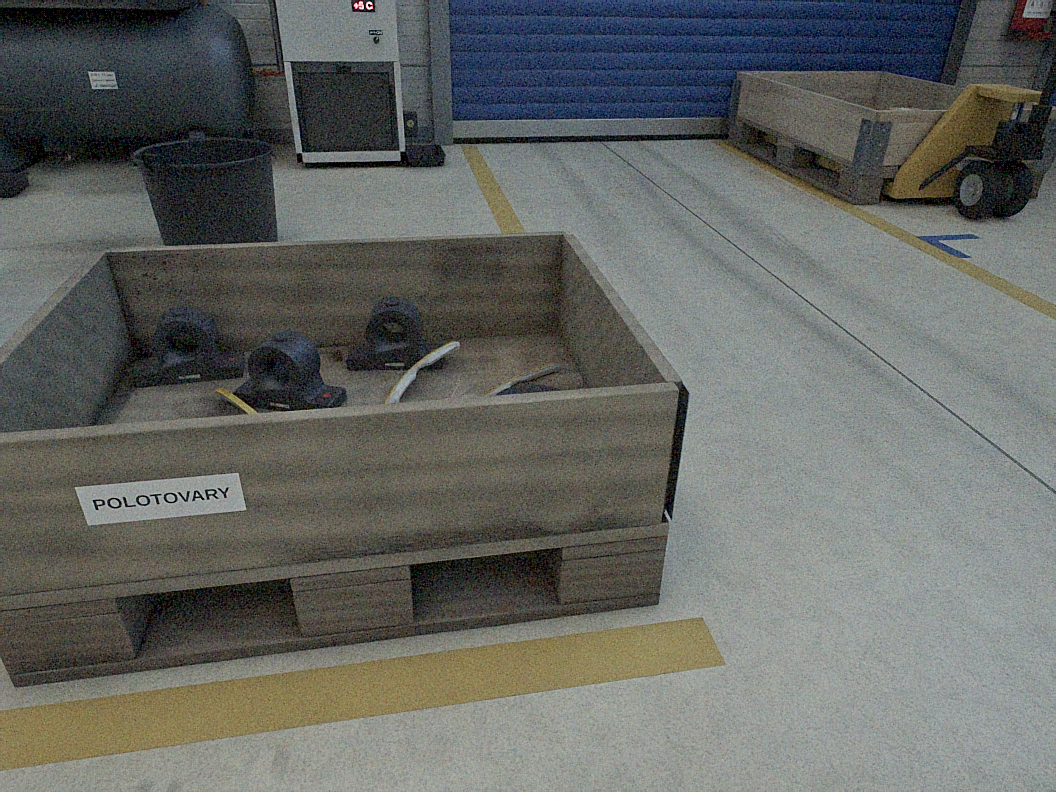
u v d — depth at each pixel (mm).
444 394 1217
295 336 1144
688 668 923
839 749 831
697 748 828
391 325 1363
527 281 1370
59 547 795
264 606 969
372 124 3121
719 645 956
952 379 1608
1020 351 1737
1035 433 1422
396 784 785
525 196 2842
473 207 2696
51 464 747
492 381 1258
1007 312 1940
